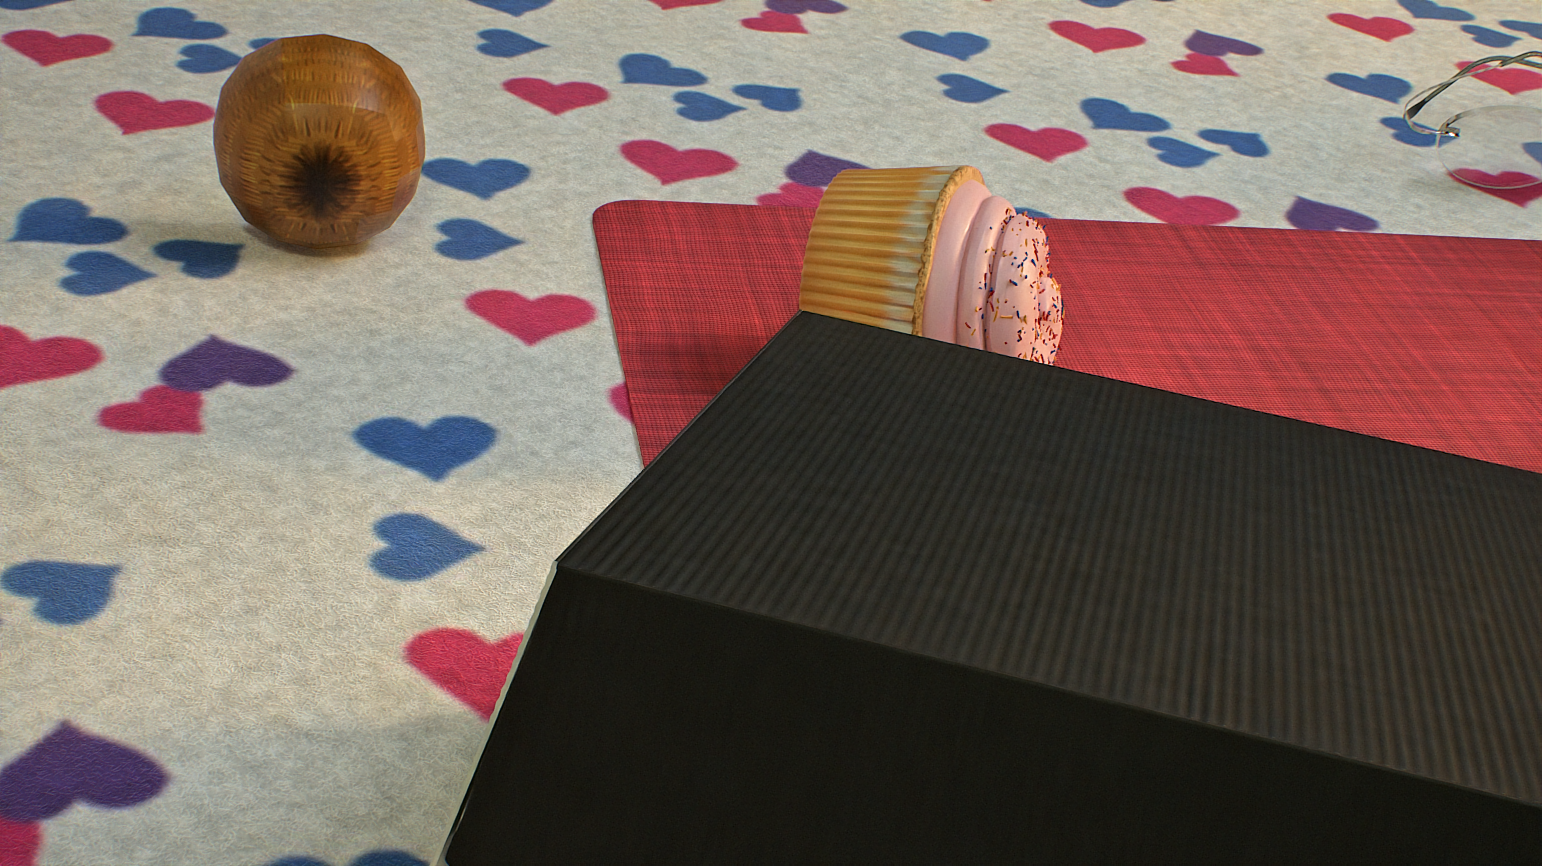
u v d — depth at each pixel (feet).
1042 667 0.873
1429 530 1.141
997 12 2.768
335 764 1.362
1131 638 0.921
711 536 0.949
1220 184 2.356
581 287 1.969
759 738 0.878
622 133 2.288
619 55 2.483
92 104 2.196
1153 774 0.852
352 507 1.616
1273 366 1.982
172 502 1.594
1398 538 1.119
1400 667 0.941
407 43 2.440
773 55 2.541
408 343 1.842
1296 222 2.289
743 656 0.877
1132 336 2.002
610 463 1.712
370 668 1.451
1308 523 1.116
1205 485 1.150
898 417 1.171
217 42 2.378
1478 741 0.877
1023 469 1.122
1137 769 0.853
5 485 1.588
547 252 2.023
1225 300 2.092
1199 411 1.291
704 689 0.881
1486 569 1.094
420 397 1.766
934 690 0.864
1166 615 0.954
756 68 2.498
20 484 1.591
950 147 2.359
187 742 1.364
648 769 0.888
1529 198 2.424
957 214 1.723
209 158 2.116
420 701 1.426
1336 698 0.895
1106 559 1.010
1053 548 1.012
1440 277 2.198
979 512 1.044
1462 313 2.129
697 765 0.884
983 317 1.711
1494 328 2.108
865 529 0.994
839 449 1.100
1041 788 0.860
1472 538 1.141
